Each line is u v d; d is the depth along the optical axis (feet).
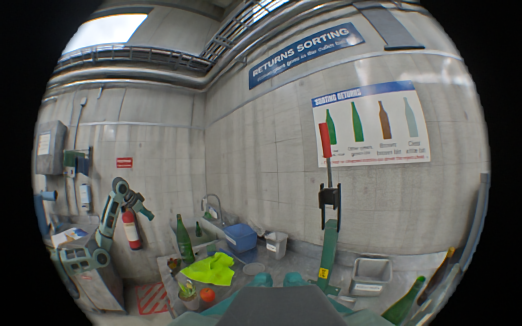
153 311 1.764
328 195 1.274
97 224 2.123
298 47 2.388
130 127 3.491
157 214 4.188
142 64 3.337
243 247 2.670
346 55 1.709
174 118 4.820
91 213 2.052
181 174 5.054
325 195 1.297
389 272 0.884
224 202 4.696
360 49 1.470
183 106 5.072
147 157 4.060
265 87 3.211
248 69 3.683
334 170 2.161
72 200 1.344
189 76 4.685
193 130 5.455
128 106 3.311
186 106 5.171
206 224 4.841
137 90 3.478
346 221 1.976
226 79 4.608
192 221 4.991
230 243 2.848
